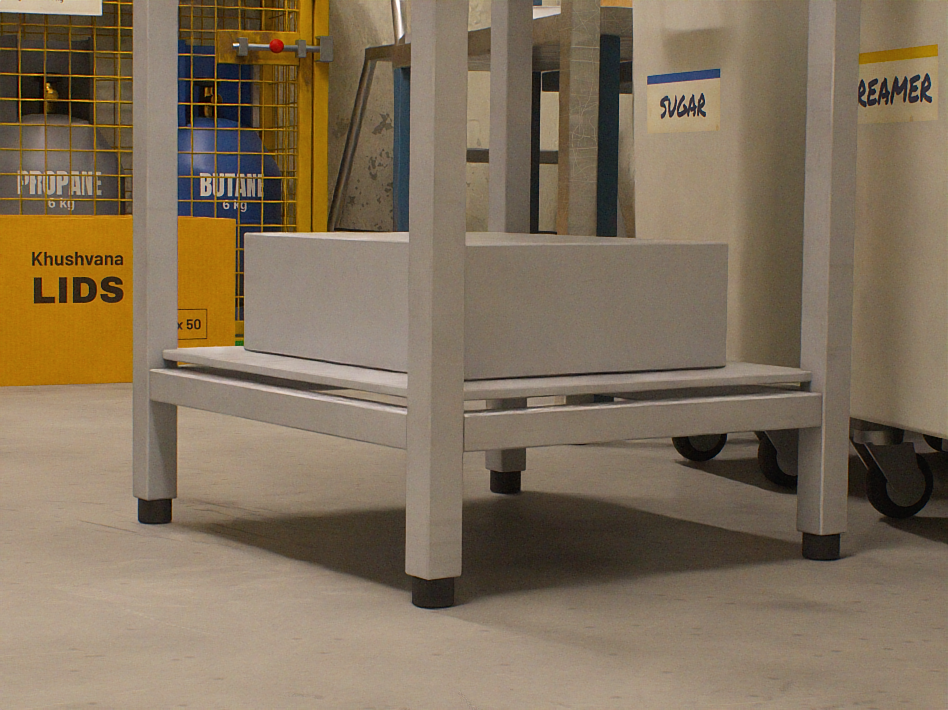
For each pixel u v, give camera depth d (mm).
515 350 1603
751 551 1752
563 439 1550
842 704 1234
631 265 1661
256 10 3986
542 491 2081
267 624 1437
